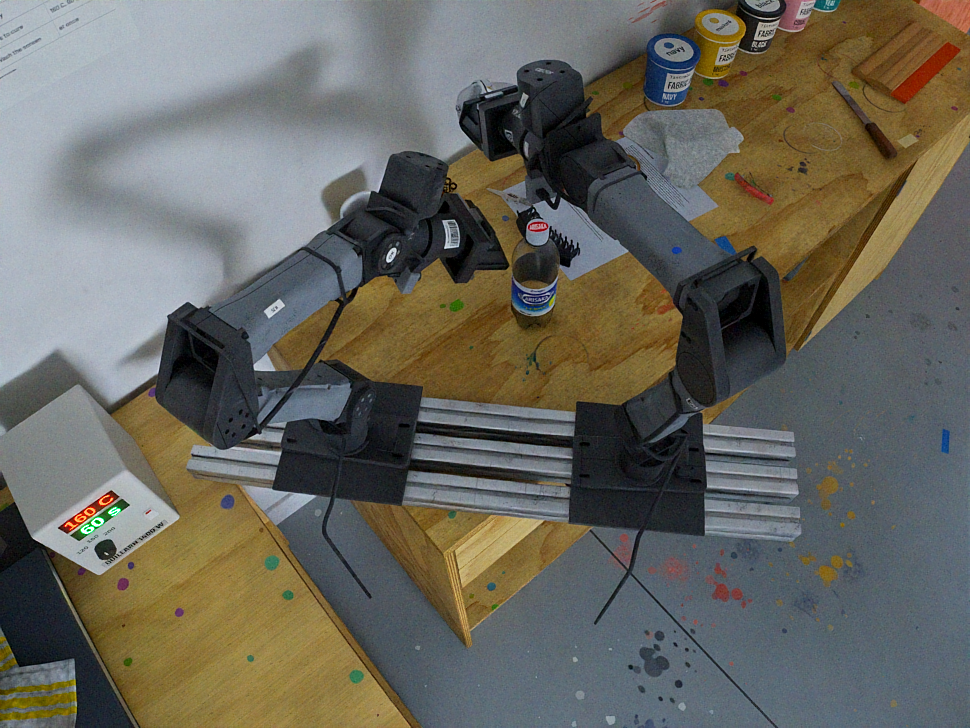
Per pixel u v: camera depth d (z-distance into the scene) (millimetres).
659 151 1397
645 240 683
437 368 1160
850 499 1966
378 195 834
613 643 1788
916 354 2202
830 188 1353
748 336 659
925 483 1982
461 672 1758
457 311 1215
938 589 1826
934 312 2283
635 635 1797
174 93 912
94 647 911
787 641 1776
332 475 1021
